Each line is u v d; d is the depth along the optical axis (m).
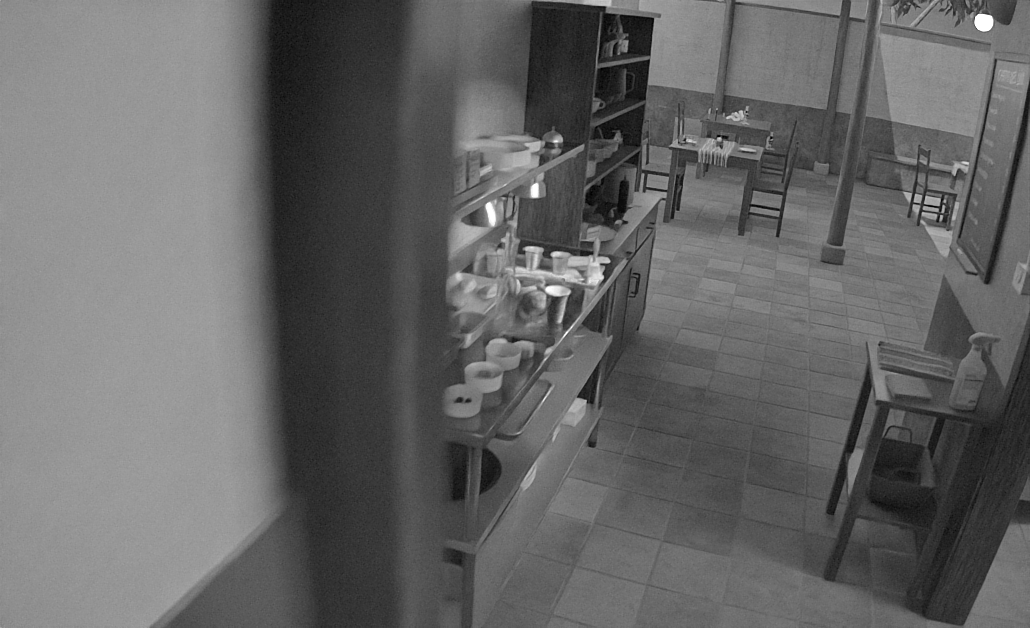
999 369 2.412
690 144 7.380
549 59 3.257
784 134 10.945
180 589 0.098
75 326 0.074
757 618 2.592
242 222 0.098
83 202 0.072
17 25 0.059
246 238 0.099
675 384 4.270
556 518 3.085
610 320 3.359
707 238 7.063
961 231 3.197
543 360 2.306
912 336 5.179
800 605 2.661
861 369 4.607
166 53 0.078
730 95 11.020
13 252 0.065
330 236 0.262
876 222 8.313
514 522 2.724
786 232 7.515
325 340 0.278
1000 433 2.272
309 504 0.310
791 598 2.693
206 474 0.100
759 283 5.984
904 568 2.856
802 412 4.045
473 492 1.990
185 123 0.084
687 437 3.741
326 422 0.291
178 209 0.086
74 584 0.078
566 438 3.281
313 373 0.285
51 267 0.070
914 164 10.048
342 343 0.276
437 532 0.330
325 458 0.298
